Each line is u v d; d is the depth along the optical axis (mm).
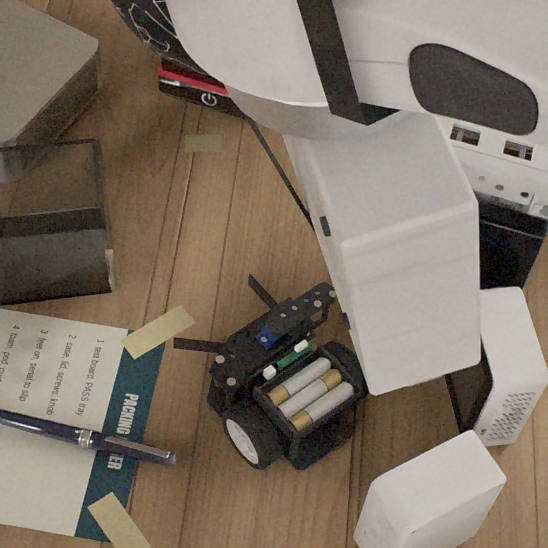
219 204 813
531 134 255
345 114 269
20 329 739
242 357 695
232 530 668
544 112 246
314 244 798
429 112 264
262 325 710
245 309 761
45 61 821
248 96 301
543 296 785
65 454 689
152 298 761
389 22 244
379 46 251
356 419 718
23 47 828
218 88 846
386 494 592
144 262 778
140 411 710
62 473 681
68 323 744
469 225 290
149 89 876
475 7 244
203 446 699
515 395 651
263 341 698
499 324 659
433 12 243
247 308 762
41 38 835
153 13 729
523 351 650
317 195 317
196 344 729
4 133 777
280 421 658
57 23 846
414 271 302
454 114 260
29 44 830
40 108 793
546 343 762
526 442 716
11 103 794
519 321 662
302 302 660
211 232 798
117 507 670
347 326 351
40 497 671
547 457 711
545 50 241
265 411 670
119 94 871
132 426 703
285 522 673
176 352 738
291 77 270
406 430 715
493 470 603
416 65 251
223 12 258
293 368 684
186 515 671
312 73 267
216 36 268
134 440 697
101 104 863
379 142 300
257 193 822
